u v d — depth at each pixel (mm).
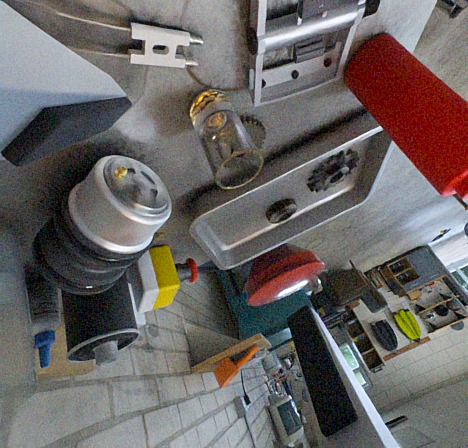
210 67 252
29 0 182
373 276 7433
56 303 404
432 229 6089
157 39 207
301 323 84
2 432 411
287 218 510
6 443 412
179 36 213
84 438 514
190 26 220
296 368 6093
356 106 375
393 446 61
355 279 5170
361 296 5491
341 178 478
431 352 6615
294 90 287
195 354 1209
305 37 240
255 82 257
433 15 1522
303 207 548
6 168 255
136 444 635
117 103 54
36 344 370
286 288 895
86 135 50
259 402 2367
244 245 557
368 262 6309
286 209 489
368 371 6502
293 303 1880
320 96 334
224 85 271
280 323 1847
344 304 5549
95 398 569
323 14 233
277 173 370
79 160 275
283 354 5799
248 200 446
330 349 75
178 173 341
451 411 5069
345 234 3968
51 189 289
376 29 293
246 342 1123
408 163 2868
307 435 6395
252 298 858
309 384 70
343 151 437
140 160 303
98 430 549
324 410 64
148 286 408
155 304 446
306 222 554
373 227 4229
